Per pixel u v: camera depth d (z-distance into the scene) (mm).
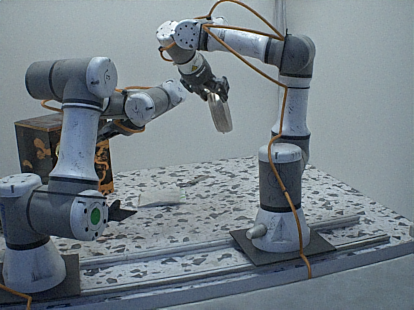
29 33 1542
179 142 1764
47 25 1552
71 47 1590
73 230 789
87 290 881
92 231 813
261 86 1795
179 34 977
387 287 140
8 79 1558
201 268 994
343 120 1429
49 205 806
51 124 1339
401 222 1143
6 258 886
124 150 1718
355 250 1013
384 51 1174
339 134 1463
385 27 1153
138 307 898
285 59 935
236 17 1712
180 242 1125
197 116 1759
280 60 941
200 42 982
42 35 1555
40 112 1612
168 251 1045
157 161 1759
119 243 1134
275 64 953
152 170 1727
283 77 1045
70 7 1558
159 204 1362
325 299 137
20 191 836
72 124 825
